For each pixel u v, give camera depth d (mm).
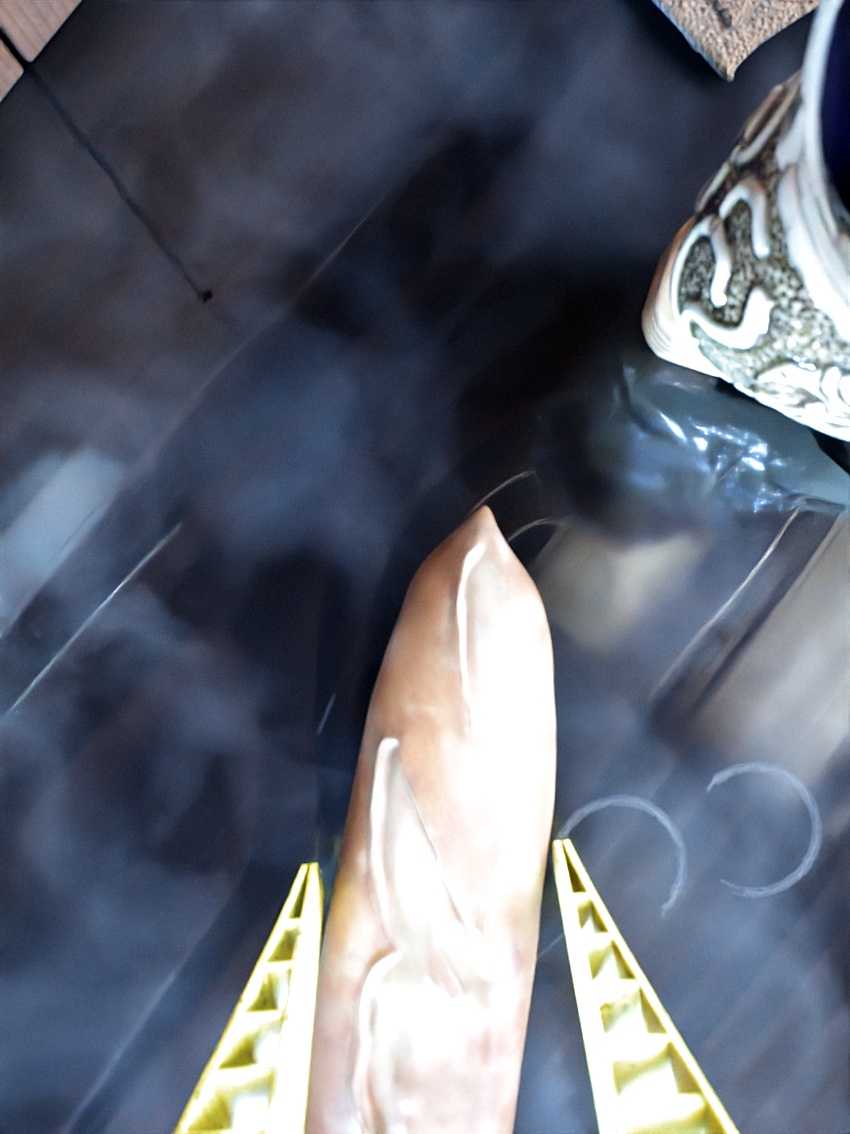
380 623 237
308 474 238
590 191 239
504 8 240
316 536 238
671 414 237
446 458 238
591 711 236
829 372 161
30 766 238
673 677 236
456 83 240
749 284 164
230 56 241
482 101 239
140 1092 236
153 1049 236
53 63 241
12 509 239
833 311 145
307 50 240
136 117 241
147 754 237
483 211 239
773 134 161
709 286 178
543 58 239
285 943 203
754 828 235
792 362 165
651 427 237
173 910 237
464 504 237
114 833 237
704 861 235
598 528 237
